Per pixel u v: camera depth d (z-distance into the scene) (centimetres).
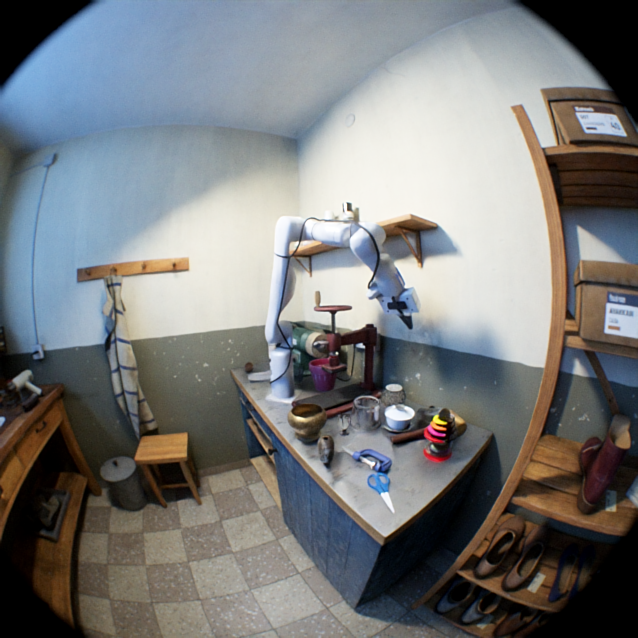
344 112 101.7
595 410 27.1
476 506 59.6
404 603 44.8
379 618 39.6
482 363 64.7
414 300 64.9
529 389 49.2
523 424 49.7
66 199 80.2
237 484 137.2
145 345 119.4
